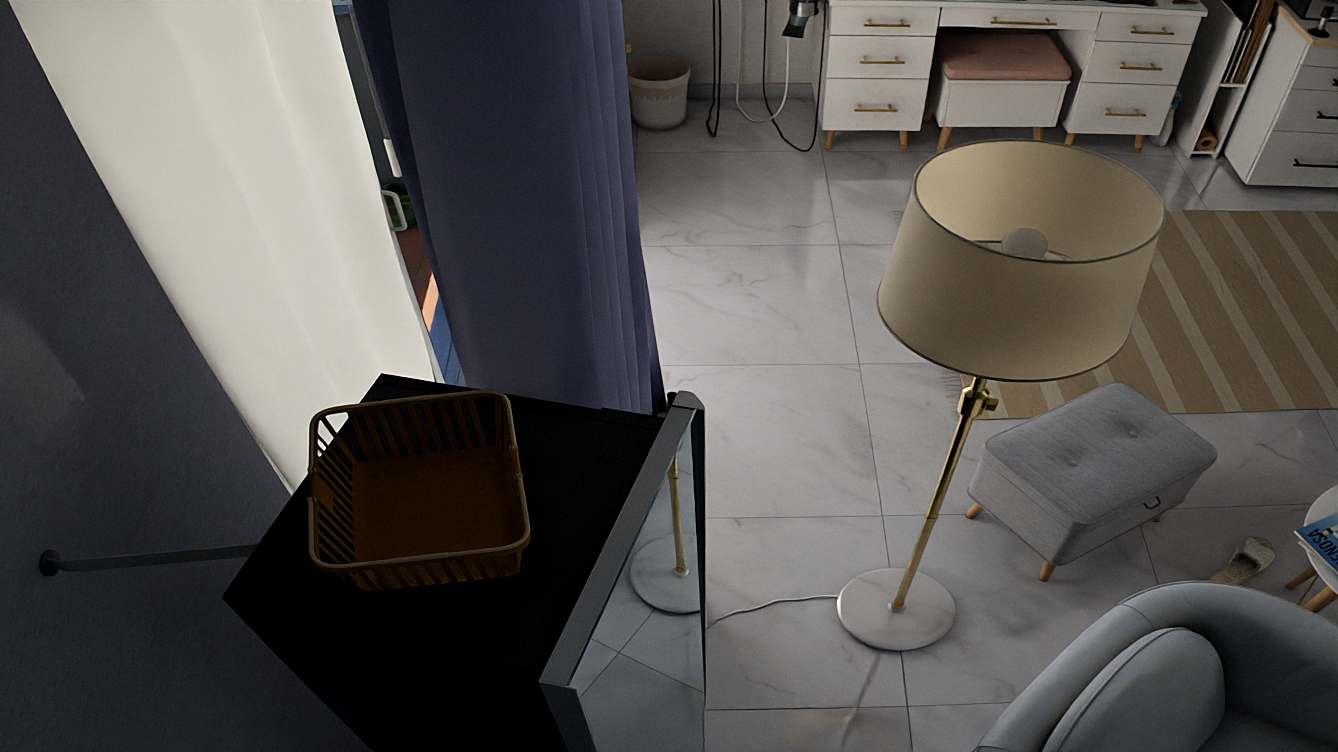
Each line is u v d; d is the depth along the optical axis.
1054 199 1.635
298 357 1.532
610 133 1.091
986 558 2.700
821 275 3.475
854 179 3.843
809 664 2.502
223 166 1.278
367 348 1.880
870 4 3.377
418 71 0.666
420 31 0.640
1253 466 2.879
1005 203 1.670
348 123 1.743
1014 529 2.593
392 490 0.871
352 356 1.838
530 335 0.895
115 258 1.006
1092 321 1.448
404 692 0.898
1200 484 2.842
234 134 1.378
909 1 3.363
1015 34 3.783
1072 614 2.572
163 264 1.222
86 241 0.952
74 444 0.930
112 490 0.995
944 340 1.521
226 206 1.291
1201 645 1.784
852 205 3.734
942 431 3.002
